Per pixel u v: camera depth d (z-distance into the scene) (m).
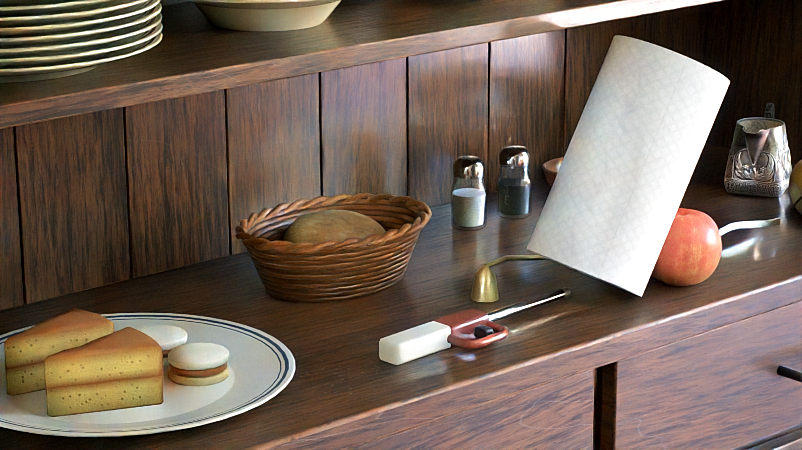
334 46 1.848
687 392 2.036
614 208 1.960
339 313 1.992
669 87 1.961
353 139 2.257
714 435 2.080
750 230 2.260
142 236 2.098
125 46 1.704
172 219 2.118
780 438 2.181
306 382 1.810
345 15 1.997
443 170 2.357
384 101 2.275
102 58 1.721
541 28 2.005
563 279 2.093
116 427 1.679
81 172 2.032
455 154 2.364
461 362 1.857
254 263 2.032
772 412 2.136
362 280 2.027
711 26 2.596
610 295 2.042
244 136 2.157
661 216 1.980
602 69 2.011
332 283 2.012
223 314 1.991
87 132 2.027
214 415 1.693
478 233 2.254
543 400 1.898
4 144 1.968
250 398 1.733
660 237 1.991
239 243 2.183
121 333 1.757
